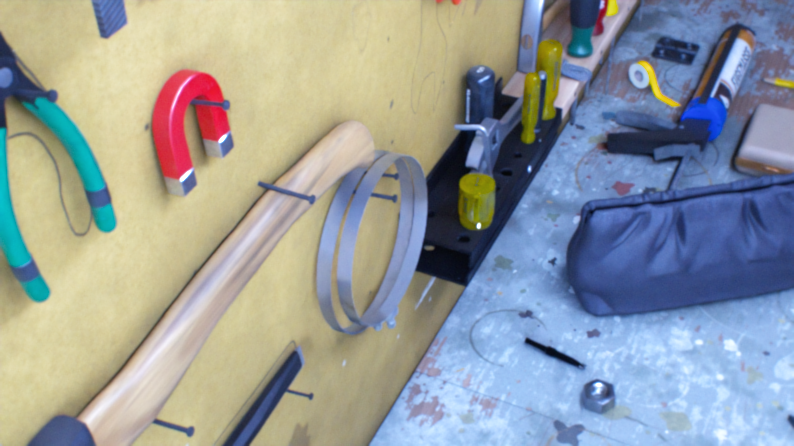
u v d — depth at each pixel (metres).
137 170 0.591
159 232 0.628
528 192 1.387
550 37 1.261
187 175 0.608
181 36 0.594
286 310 0.820
